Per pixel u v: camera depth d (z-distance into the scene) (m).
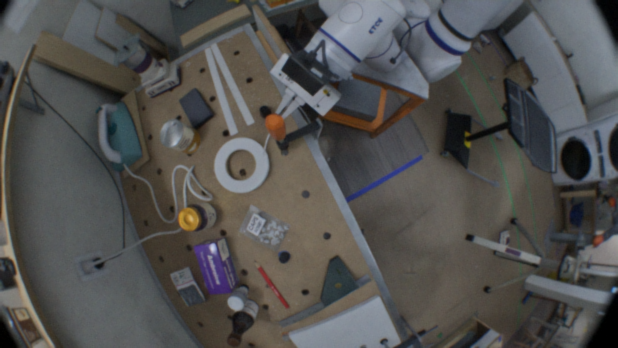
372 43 0.301
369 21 0.266
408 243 1.379
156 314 0.428
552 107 1.235
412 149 1.465
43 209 0.206
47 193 0.234
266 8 0.763
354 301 0.511
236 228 0.535
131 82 0.686
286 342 0.491
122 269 0.408
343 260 0.527
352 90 1.250
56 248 0.210
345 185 1.430
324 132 1.473
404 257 1.366
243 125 0.570
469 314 1.273
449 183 1.434
